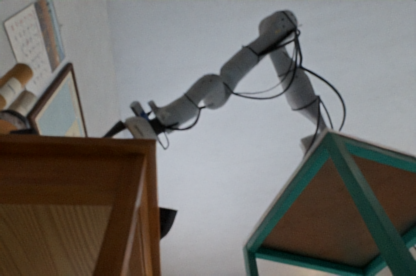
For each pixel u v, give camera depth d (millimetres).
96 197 637
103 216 692
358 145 689
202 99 836
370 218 518
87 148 682
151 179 742
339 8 2293
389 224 503
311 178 742
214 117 2838
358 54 2506
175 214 864
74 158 679
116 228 535
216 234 3882
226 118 2847
